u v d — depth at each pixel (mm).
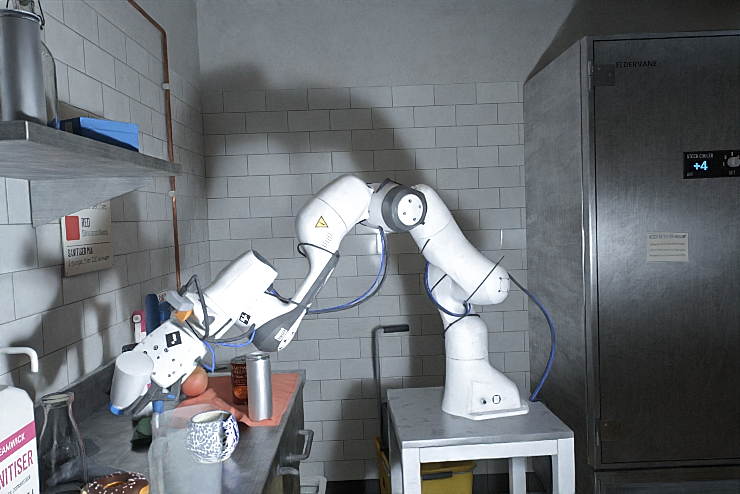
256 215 2838
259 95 2810
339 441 2902
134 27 1989
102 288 1663
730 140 2059
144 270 1986
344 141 2828
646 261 2074
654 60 2040
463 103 2830
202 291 1103
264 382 1404
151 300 1221
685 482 2126
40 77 813
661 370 2096
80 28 1597
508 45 2821
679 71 2043
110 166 1066
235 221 2838
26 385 1279
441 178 2846
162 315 1622
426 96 2825
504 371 2901
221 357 2870
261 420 1403
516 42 2821
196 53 2751
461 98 2829
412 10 2803
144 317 1489
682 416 2106
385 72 2816
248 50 2798
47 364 1365
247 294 1107
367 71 2814
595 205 2061
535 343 2775
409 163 2840
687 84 2046
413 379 2894
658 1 2824
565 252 2317
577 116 2137
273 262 2851
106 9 1771
